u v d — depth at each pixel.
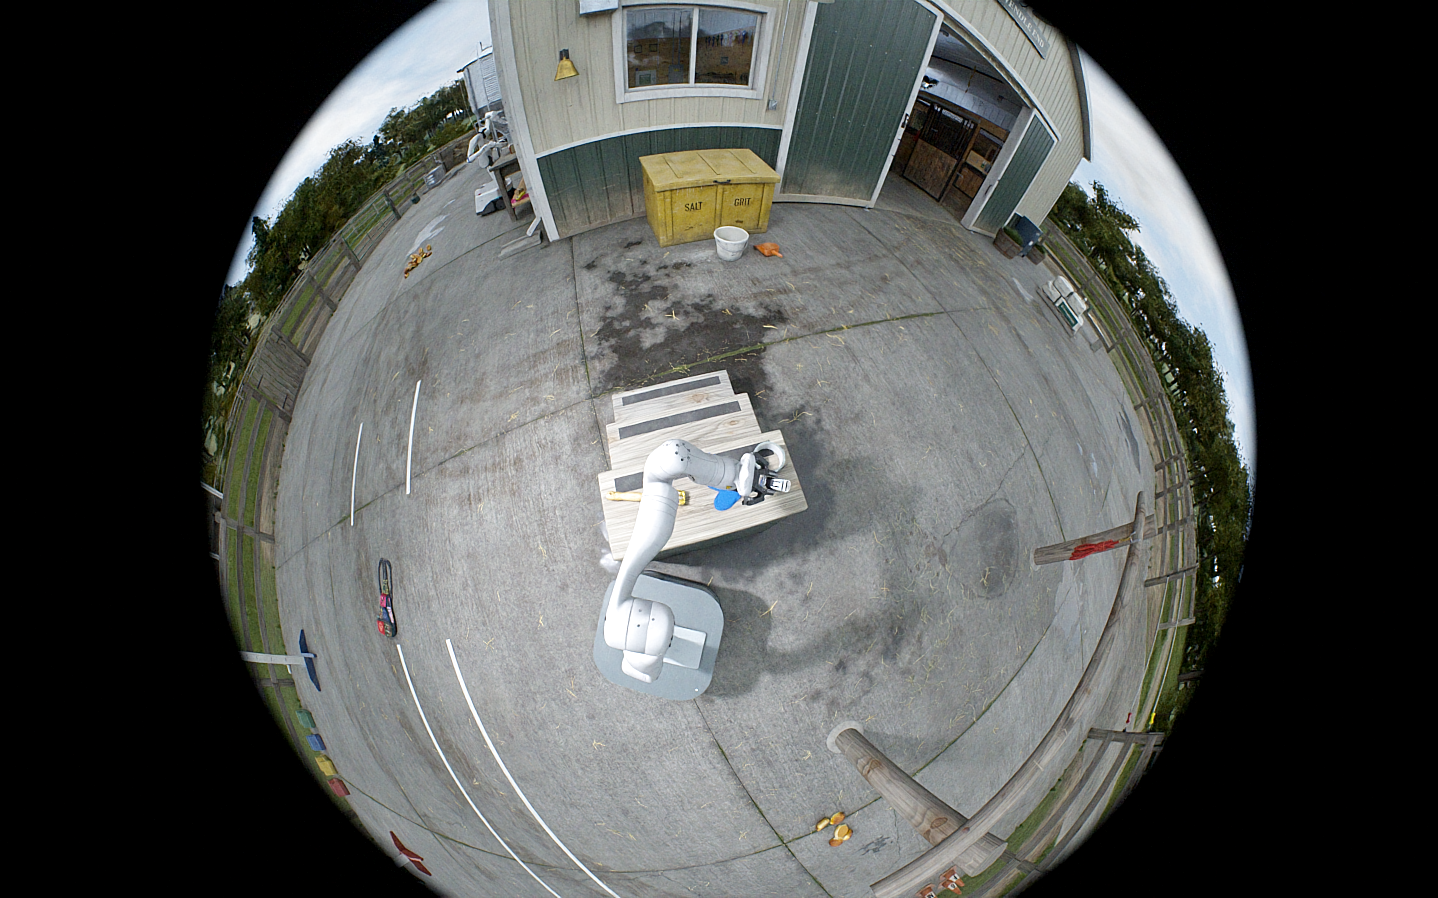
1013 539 1.487
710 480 0.632
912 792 0.438
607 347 1.774
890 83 1.264
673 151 1.903
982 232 3.800
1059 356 2.565
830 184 2.638
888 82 1.257
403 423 1.444
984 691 1.070
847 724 1.048
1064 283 2.721
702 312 1.935
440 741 0.658
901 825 0.658
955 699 1.073
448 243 2.436
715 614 1.010
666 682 0.892
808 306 2.051
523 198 2.392
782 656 1.207
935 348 2.058
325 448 1.203
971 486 1.614
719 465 0.640
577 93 1.042
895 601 1.327
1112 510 1.676
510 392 1.608
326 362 1.590
